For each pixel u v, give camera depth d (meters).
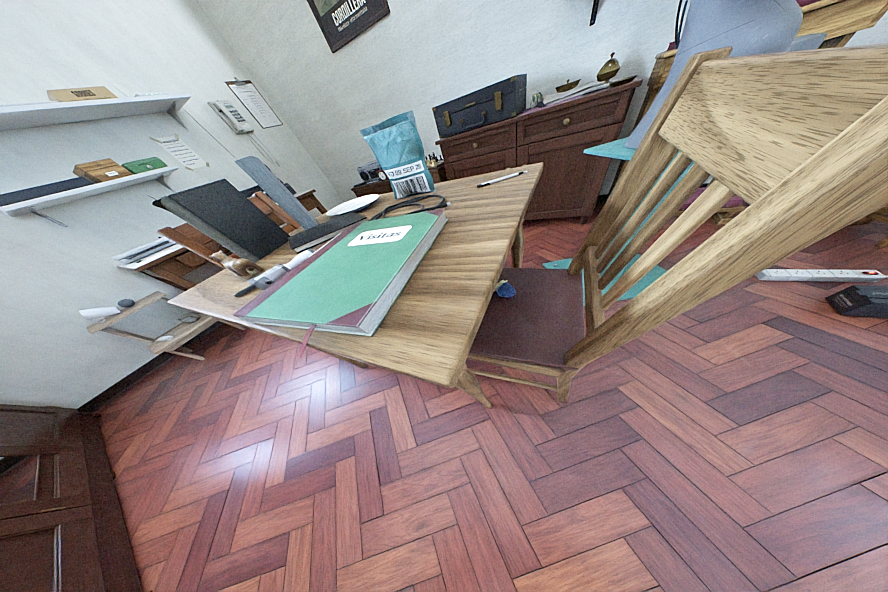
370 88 1.459
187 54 1.377
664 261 1.019
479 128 1.140
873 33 0.784
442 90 1.340
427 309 0.222
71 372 1.247
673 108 0.259
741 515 0.450
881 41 0.791
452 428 0.721
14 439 0.890
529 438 0.645
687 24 0.432
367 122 1.661
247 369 1.245
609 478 0.539
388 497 0.629
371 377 0.967
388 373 0.959
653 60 0.989
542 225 1.585
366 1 1.119
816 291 0.739
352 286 0.252
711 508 0.466
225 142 1.600
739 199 0.986
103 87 1.072
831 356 0.601
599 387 0.696
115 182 1.107
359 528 0.595
